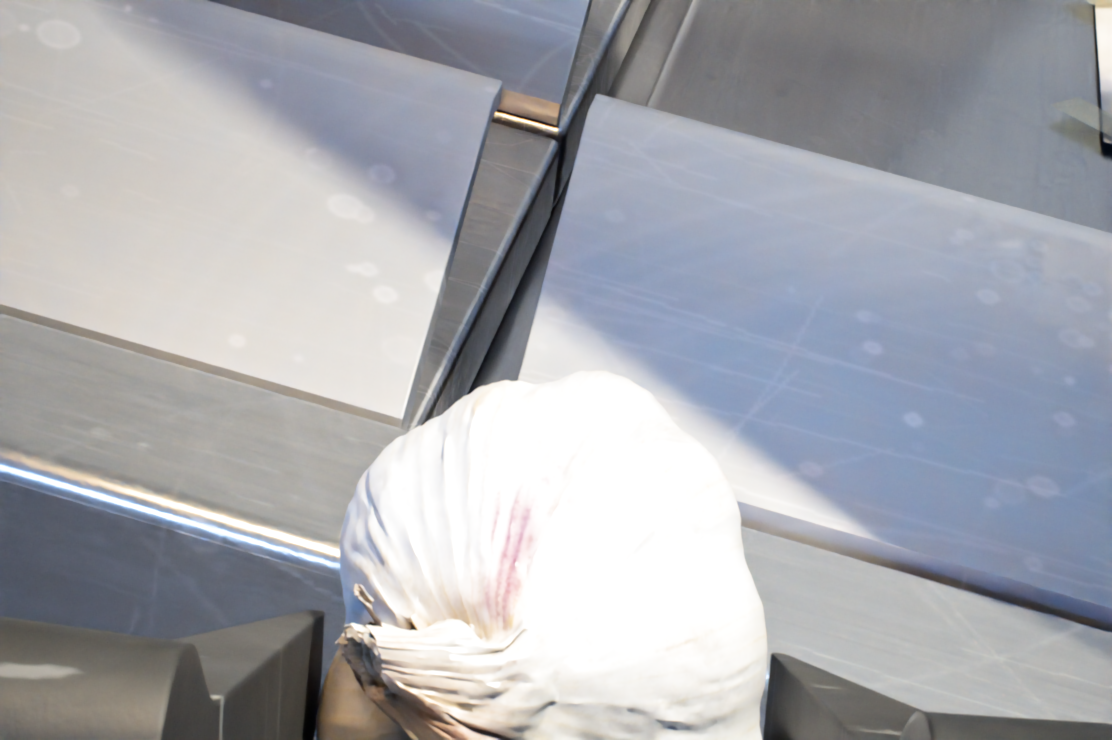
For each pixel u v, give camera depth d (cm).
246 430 44.1
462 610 28.0
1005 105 64.9
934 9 69.9
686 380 46.3
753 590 29.3
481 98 49.4
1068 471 45.8
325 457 43.8
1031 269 47.9
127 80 49.2
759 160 48.8
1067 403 46.5
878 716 27.4
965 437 46.1
